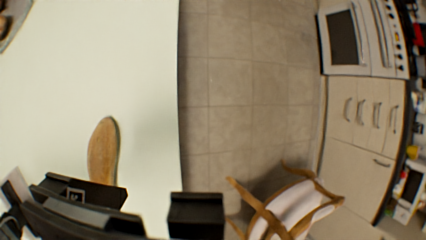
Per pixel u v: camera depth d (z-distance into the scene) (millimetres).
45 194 60
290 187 921
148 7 283
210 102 1135
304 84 1320
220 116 1170
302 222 640
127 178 337
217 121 1171
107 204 123
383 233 590
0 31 127
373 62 753
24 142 247
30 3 167
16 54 199
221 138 1201
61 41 243
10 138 228
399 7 436
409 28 384
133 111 318
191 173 1190
